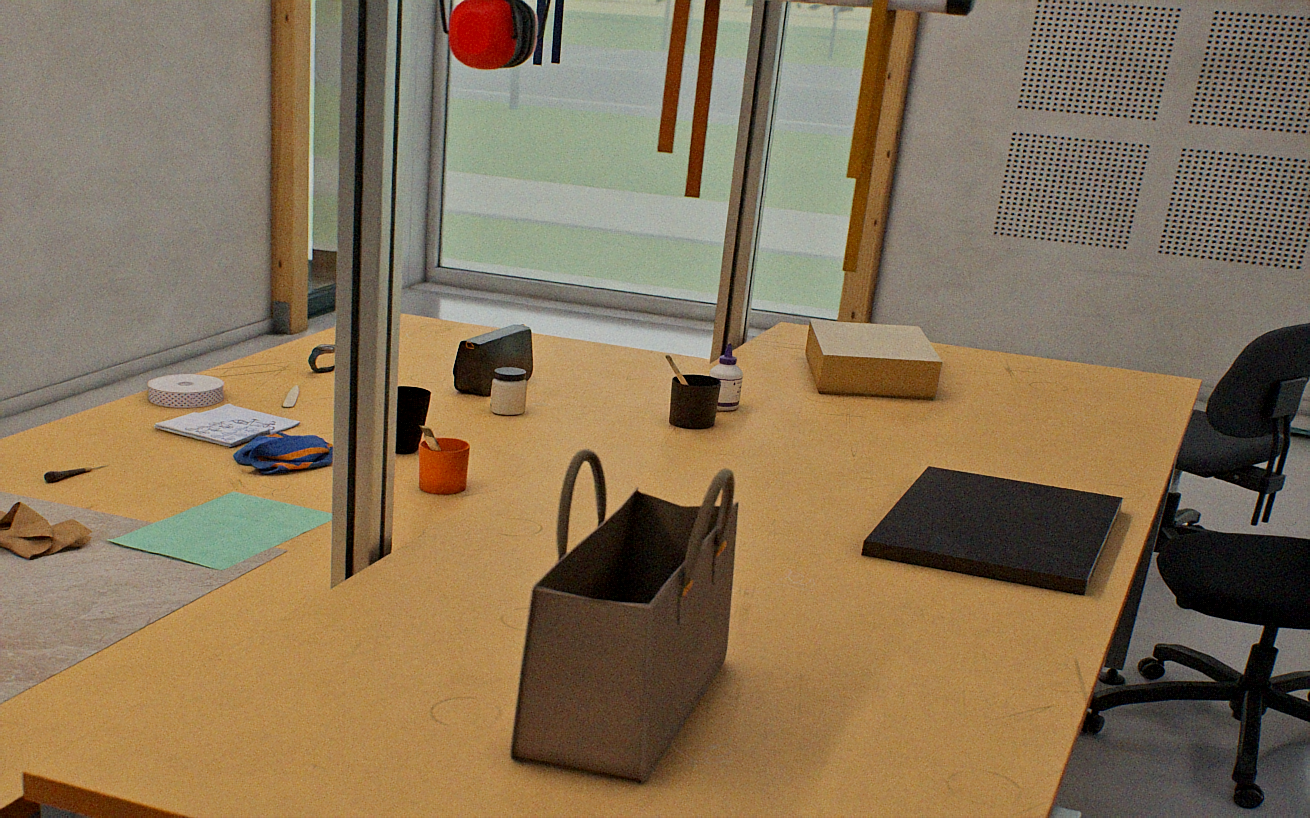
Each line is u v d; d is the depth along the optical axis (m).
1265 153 5.790
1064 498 2.492
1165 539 4.291
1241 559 3.321
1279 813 3.130
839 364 3.067
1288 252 5.882
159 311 5.664
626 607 1.537
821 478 2.594
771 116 3.330
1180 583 3.222
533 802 1.566
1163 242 6.035
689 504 2.434
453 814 1.536
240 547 2.461
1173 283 6.067
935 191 6.263
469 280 7.315
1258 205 5.861
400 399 2.882
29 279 5.028
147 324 5.620
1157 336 6.158
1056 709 1.833
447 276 7.349
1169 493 4.308
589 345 3.837
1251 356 3.872
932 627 2.038
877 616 2.062
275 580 2.350
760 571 2.188
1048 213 6.152
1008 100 6.044
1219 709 3.561
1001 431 2.921
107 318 5.416
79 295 5.259
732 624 2.009
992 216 6.219
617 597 1.900
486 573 2.122
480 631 1.944
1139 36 5.801
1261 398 3.979
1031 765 1.700
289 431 3.044
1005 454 2.784
